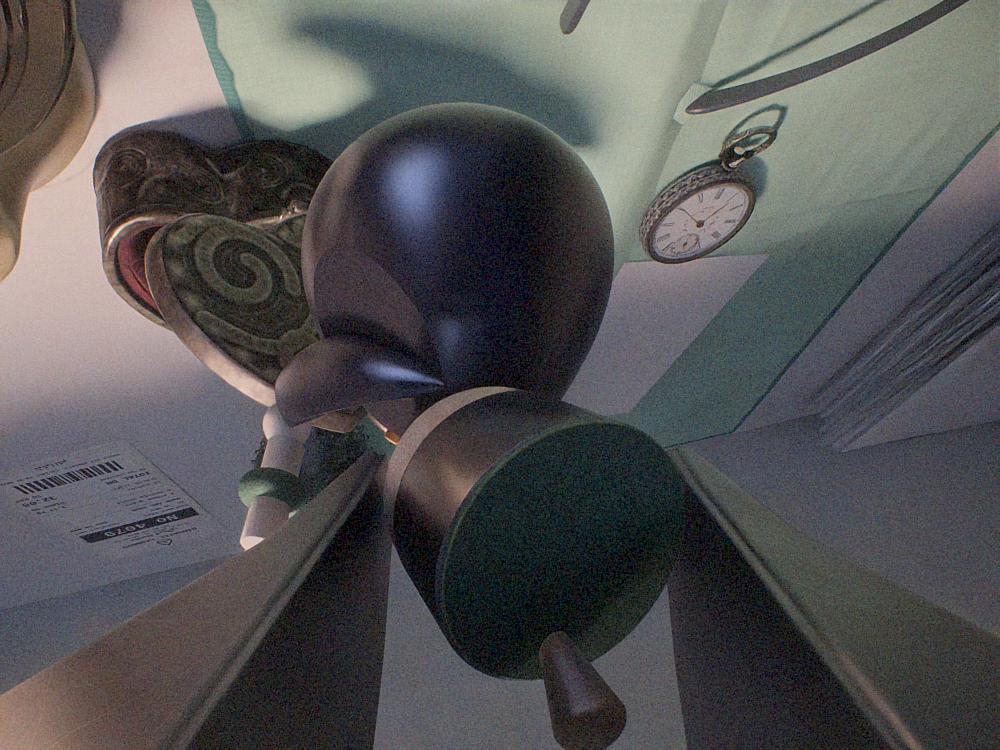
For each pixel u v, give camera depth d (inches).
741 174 11.01
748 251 13.53
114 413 13.20
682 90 9.29
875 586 2.29
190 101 8.02
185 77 7.75
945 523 23.15
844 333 18.12
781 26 9.04
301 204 8.08
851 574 2.37
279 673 2.37
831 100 10.45
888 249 14.79
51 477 14.66
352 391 3.95
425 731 20.84
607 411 18.56
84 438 13.71
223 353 6.65
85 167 8.44
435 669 21.44
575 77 8.95
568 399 17.31
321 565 2.77
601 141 9.84
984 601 22.29
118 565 20.01
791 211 12.72
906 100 10.85
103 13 6.96
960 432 24.26
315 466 13.55
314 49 7.78
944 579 22.52
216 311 6.71
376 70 8.19
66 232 9.22
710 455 23.89
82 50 7.09
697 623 3.17
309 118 8.54
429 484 3.08
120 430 13.77
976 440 24.17
